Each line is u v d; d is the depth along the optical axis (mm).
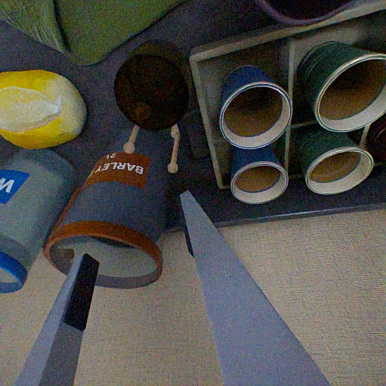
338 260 303
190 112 291
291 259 321
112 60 285
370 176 347
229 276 56
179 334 290
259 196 317
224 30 257
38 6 237
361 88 241
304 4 175
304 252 323
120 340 304
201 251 67
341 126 233
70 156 395
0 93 267
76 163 406
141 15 246
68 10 245
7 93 265
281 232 354
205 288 57
